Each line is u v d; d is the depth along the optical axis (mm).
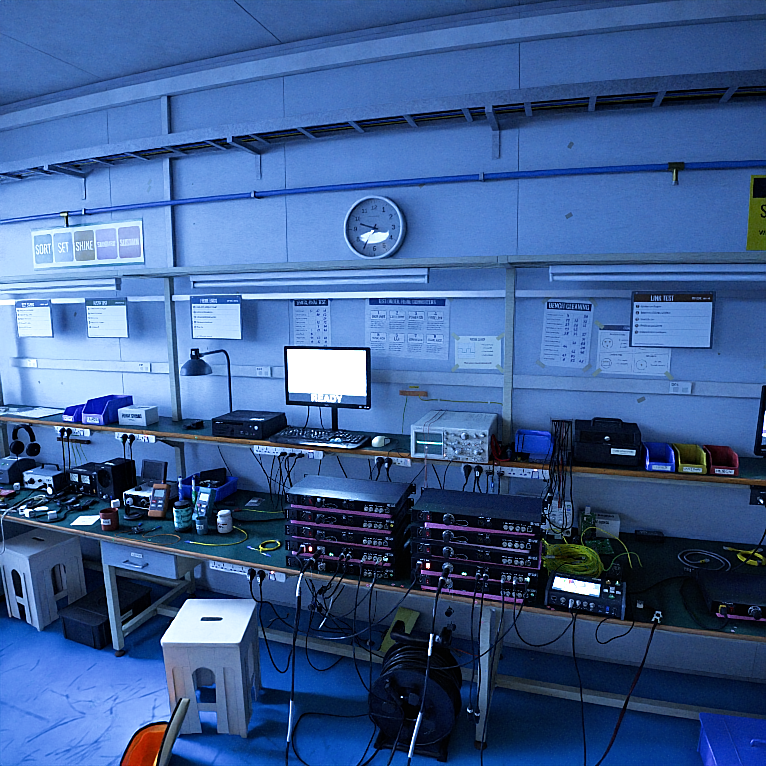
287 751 1816
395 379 2590
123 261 3005
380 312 2581
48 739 1993
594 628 2486
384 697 1985
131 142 2600
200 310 2764
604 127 2165
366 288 2587
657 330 2119
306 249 2652
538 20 2133
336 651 2456
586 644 2509
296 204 2634
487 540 1793
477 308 2438
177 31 2370
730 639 1610
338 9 2226
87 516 2523
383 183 2438
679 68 2045
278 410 2835
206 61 2667
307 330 2714
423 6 2207
